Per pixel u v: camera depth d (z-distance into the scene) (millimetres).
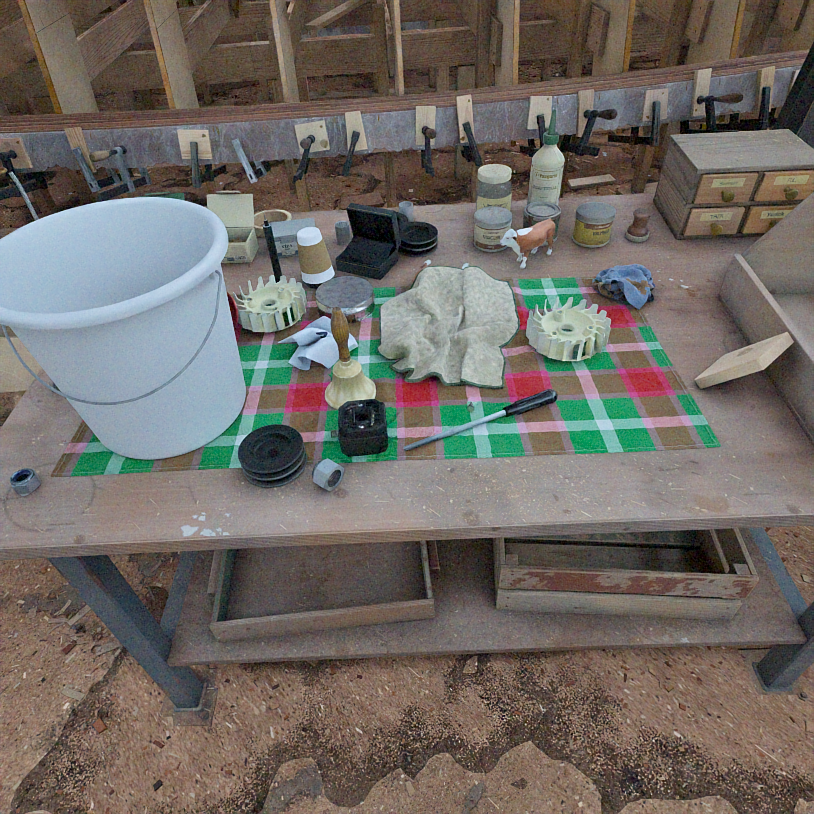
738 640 1137
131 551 757
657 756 1212
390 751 1239
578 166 3373
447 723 1272
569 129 2180
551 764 1209
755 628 1153
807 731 1221
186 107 2279
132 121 2123
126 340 670
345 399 890
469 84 2983
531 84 2153
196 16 2612
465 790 1183
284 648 1165
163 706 1317
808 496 744
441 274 1086
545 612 1193
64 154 2162
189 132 2098
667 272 1133
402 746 1245
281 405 910
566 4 2676
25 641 1455
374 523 743
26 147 2156
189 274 667
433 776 1203
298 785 1203
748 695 1272
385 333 1026
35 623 1488
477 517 743
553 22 2838
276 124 2102
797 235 969
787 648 1201
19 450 867
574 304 1070
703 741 1222
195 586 1273
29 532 760
